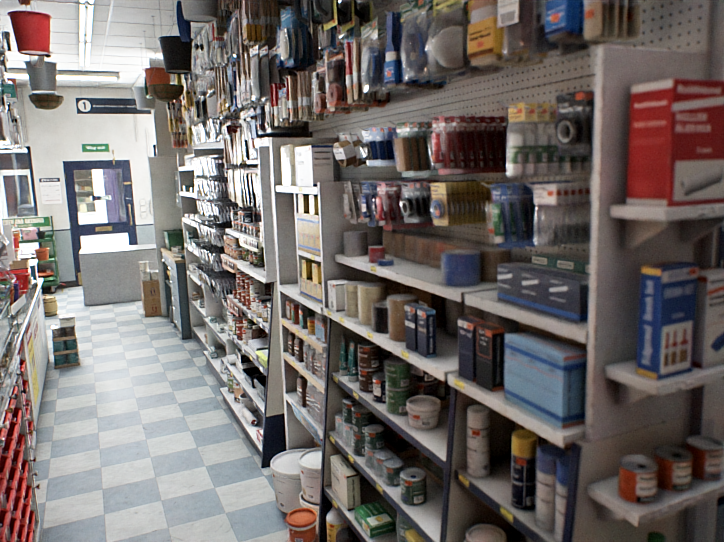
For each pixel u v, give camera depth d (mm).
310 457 3001
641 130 1216
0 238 5708
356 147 2488
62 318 5922
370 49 2169
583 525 1384
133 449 4138
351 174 3158
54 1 5140
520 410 1491
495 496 1670
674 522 1519
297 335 3129
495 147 1936
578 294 1368
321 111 2791
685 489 1320
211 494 3526
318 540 2691
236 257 4479
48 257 9885
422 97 2445
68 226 10203
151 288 7981
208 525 3216
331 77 2486
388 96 2576
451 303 2158
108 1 5190
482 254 1913
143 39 6686
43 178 9951
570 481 1366
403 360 2260
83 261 8703
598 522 1403
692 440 1414
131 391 5252
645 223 1258
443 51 1729
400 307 2087
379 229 2728
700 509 1503
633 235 1289
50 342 6903
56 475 3810
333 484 2735
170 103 7527
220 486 3613
